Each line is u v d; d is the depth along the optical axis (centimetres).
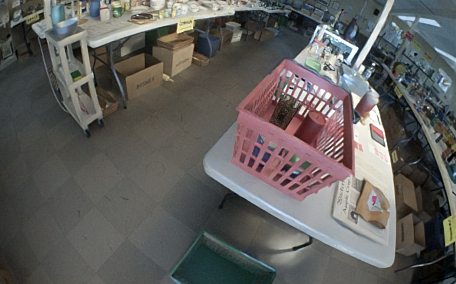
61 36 67.3
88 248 73.6
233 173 50.1
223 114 178.7
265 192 48.3
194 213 109.7
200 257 85.0
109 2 151.2
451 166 92.7
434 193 159.6
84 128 112.3
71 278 56.4
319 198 50.6
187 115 166.2
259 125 37.5
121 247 82.1
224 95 200.1
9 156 80.3
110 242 81.5
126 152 125.0
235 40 325.8
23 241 52.4
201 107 178.0
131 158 123.1
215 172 49.3
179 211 108.0
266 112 71.5
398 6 345.9
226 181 49.0
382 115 302.2
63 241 68.8
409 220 114.7
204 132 157.5
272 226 115.0
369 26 581.6
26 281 35.9
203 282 75.8
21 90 126.1
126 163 119.3
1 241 39.4
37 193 78.4
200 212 111.1
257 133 39.0
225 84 215.6
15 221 56.5
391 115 278.7
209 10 180.1
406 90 250.8
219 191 124.6
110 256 76.1
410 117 280.3
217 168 49.9
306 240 111.7
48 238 64.7
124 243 84.3
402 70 305.8
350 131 43.4
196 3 187.3
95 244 77.1
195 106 176.9
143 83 164.6
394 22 510.4
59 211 79.4
